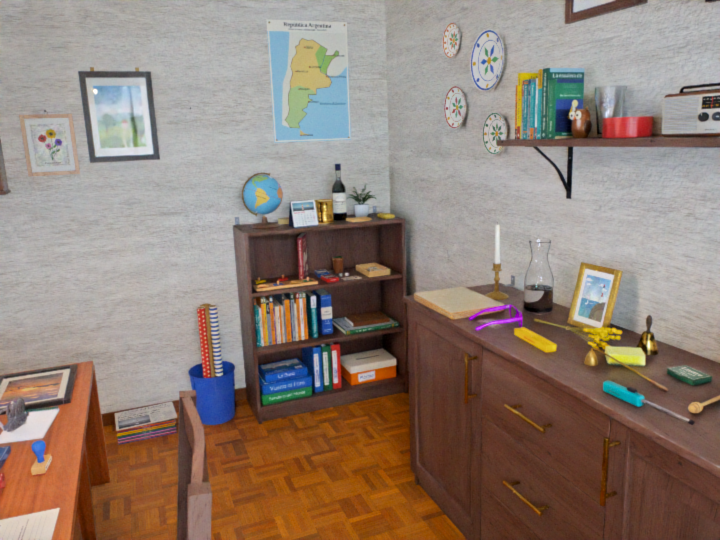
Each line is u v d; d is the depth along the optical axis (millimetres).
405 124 3156
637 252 1797
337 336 3154
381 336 3557
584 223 1993
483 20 2398
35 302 2852
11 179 2719
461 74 2595
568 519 1525
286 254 3238
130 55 2806
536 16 2100
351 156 3315
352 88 3243
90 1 2704
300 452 2753
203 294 3149
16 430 1443
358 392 3246
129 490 2498
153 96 2877
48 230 2815
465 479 2024
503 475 1792
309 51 3116
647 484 1265
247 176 3119
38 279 2839
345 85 3223
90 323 2964
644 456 1263
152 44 2833
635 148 1760
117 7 2749
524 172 2262
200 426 1102
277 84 3086
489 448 1850
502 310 2066
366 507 2327
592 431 1405
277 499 2400
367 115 3305
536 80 1871
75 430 1447
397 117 3237
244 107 3047
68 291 2898
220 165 3057
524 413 1654
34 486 1214
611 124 1611
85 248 2891
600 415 1374
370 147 3347
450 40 2636
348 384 3275
